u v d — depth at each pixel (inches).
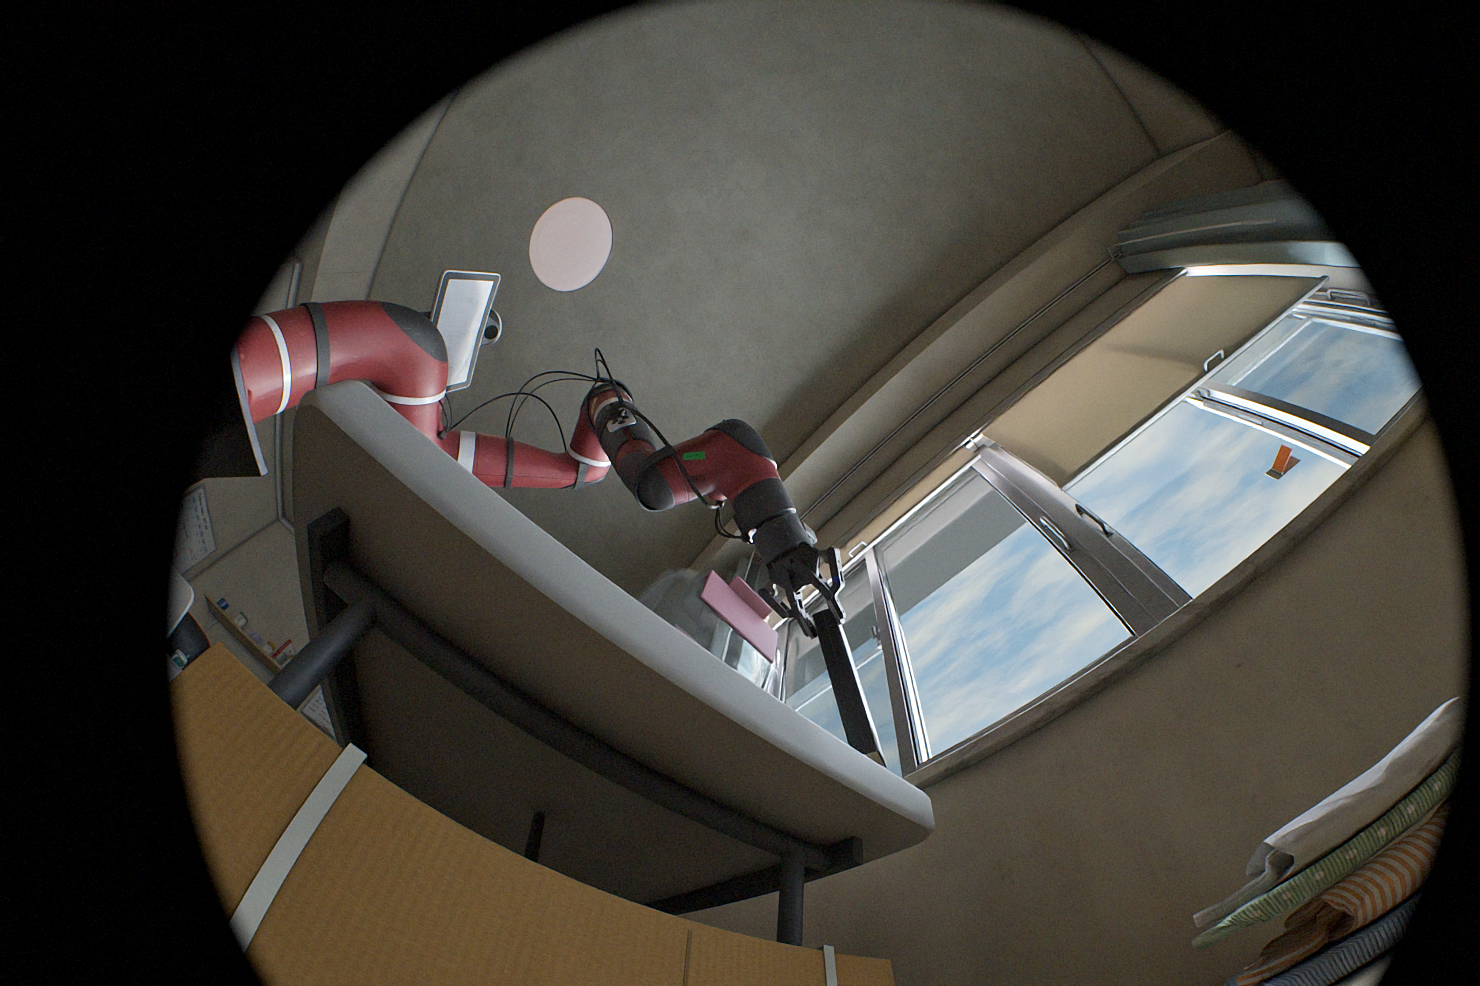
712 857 18.27
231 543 48.93
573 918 6.98
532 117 35.24
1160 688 18.29
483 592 8.65
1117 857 15.51
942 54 32.28
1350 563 11.23
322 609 7.41
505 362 70.63
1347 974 2.31
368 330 11.23
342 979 2.83
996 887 19.30
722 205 55.06
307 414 4.95
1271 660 13.70
